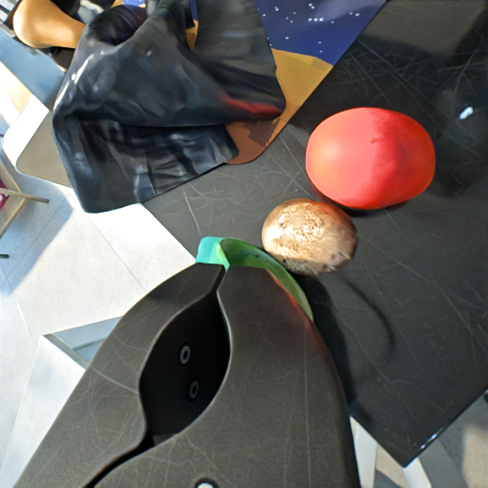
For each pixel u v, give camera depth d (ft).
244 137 0.759
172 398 0.308
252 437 0.200
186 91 0.667
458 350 0.469
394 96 0.617
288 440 0.193
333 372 0.229
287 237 0.554
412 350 0.496
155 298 0.361
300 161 0.676
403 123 0.481
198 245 0.745
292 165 0.683
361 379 0.518
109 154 0.890
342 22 0.714
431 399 0.469
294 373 0.232
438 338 0.484
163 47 0.645
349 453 0.182
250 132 0.755
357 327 0.541
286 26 0.789
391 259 0.544
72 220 4.848
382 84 0.635
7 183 5.246
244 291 0.348
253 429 0.204
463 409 0.450
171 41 0.654
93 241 4.482
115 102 0.728
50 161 3.327
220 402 0.225
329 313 0.568
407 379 0.489
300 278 0.610
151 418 0.267
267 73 0.768
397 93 0.616
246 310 0.312
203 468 0.191
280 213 0.593
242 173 0.740
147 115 0.762
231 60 0.836
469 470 2.077
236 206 0.723
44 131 3.060
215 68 0.781
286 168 0.688
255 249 0.539
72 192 5.044
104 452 0.213
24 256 5.211
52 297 4.586
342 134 0.513
